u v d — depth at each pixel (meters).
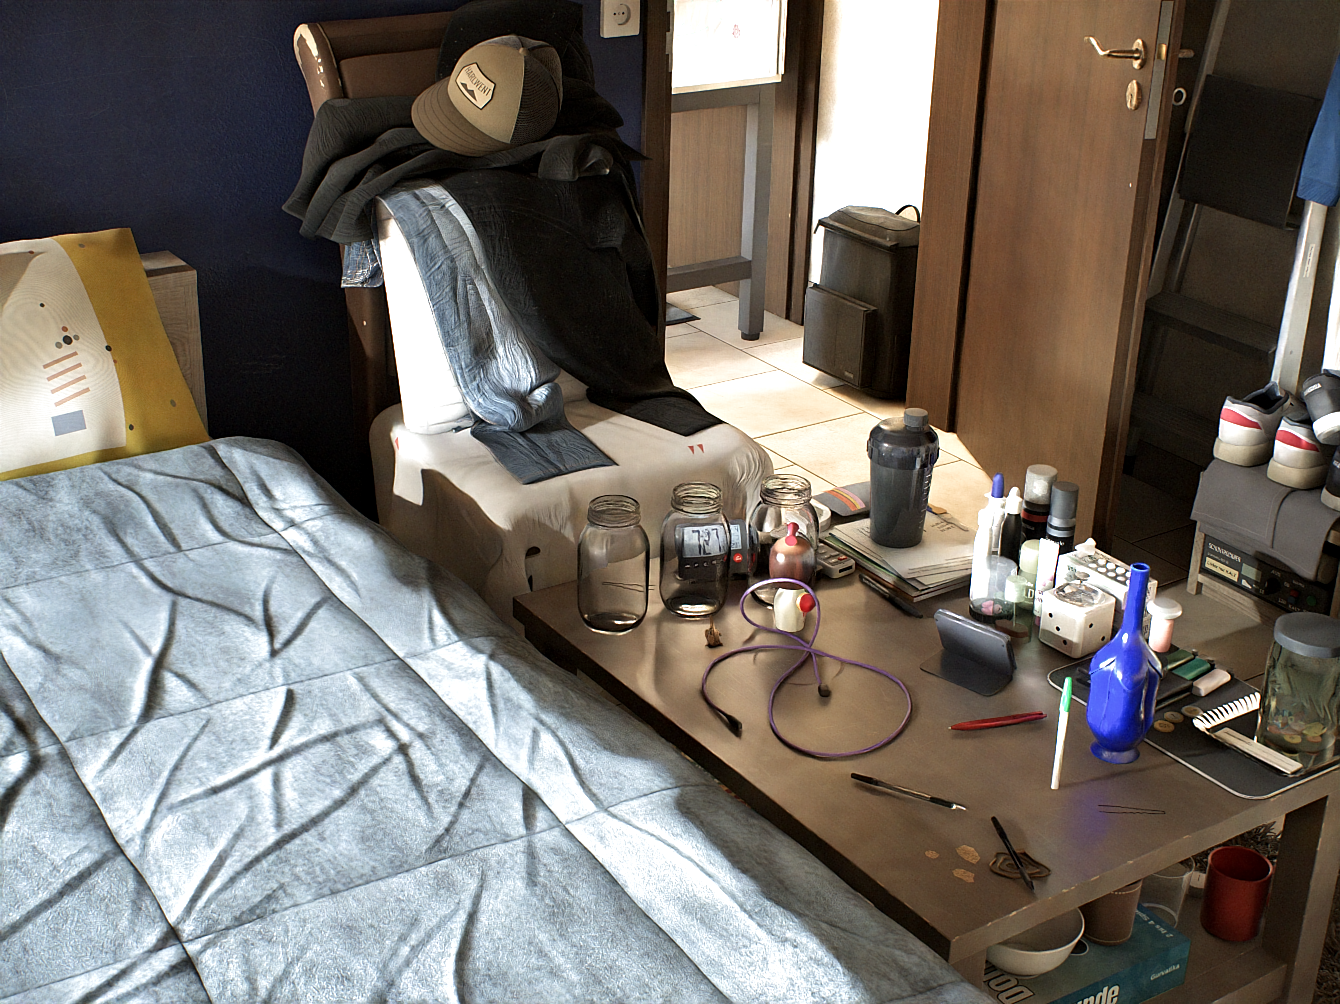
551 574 2.906
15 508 2.513
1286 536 3.428
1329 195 3.441
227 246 3.241
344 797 1.942
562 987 1.675
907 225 4.480
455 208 2.970
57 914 1.750
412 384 3.026
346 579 2.399
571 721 2.097
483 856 1.857
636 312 3.188
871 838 2.106
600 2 3.486
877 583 2.669
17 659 2.190
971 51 4.100
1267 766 2.255
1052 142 3.714
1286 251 3.755
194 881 1.800
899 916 2.010
